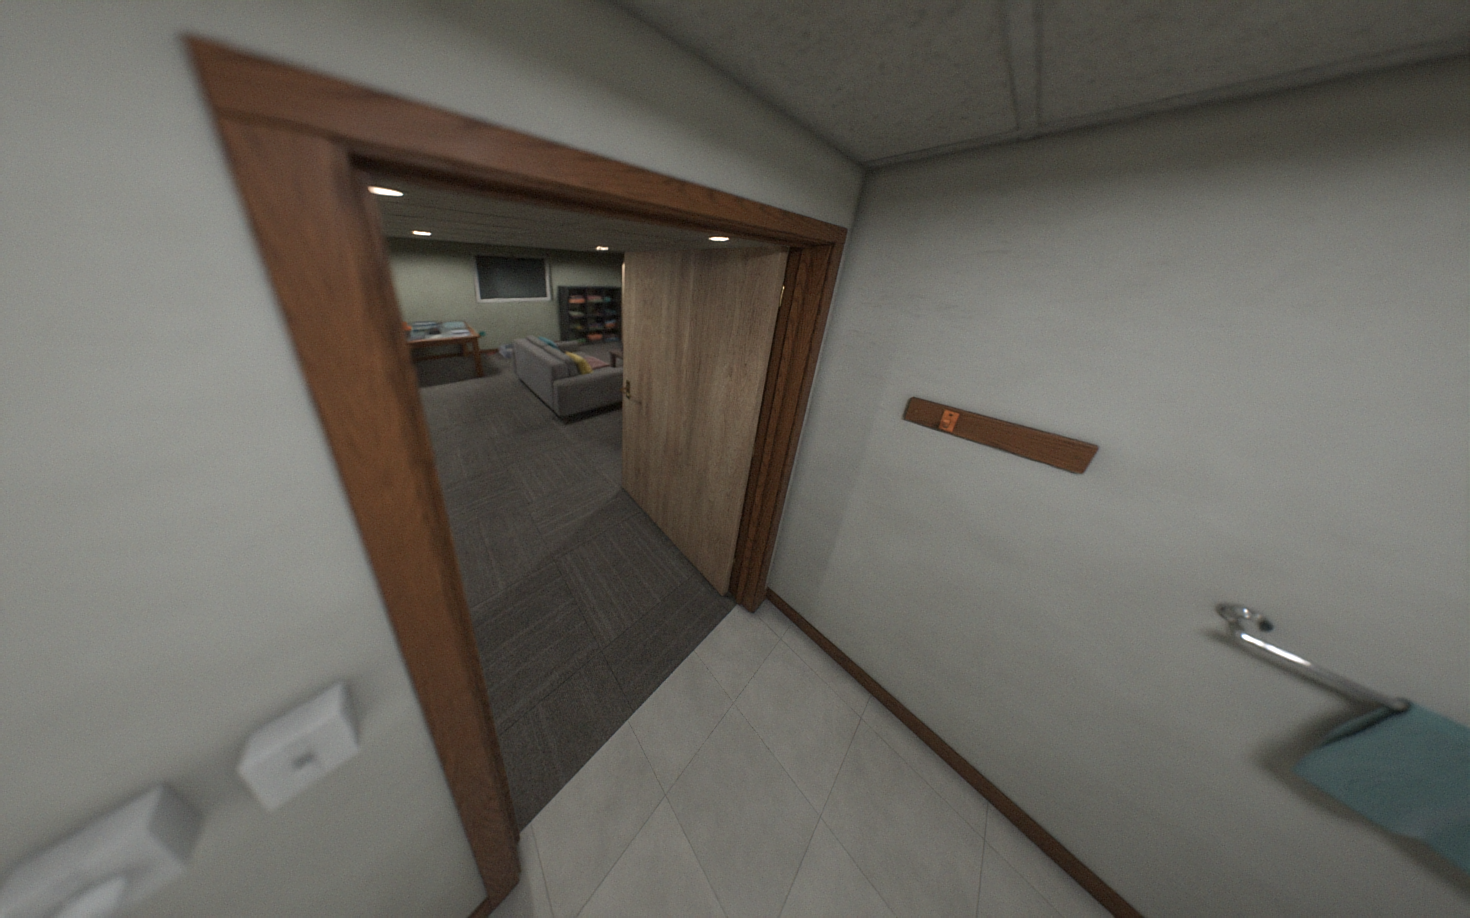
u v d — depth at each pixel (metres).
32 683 0.237
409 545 0.371
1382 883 0.503
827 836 0.829
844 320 0.982
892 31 0.382
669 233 2.525
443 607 0.421
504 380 3.994
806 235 0.745
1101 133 0.583
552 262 5.464
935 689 0.960
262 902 0.391
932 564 0.910
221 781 0.329
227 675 0.308
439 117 0.282
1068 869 0.785
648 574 1.523
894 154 0.756
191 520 0.264
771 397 1.096
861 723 1.042
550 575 1.498
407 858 0.521
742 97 0.514
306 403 0.288
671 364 1.454
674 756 0.955
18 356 0.198
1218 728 0.593
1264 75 0.433
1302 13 0.336
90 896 0.260
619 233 2.666
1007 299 0.709
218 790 0.329
